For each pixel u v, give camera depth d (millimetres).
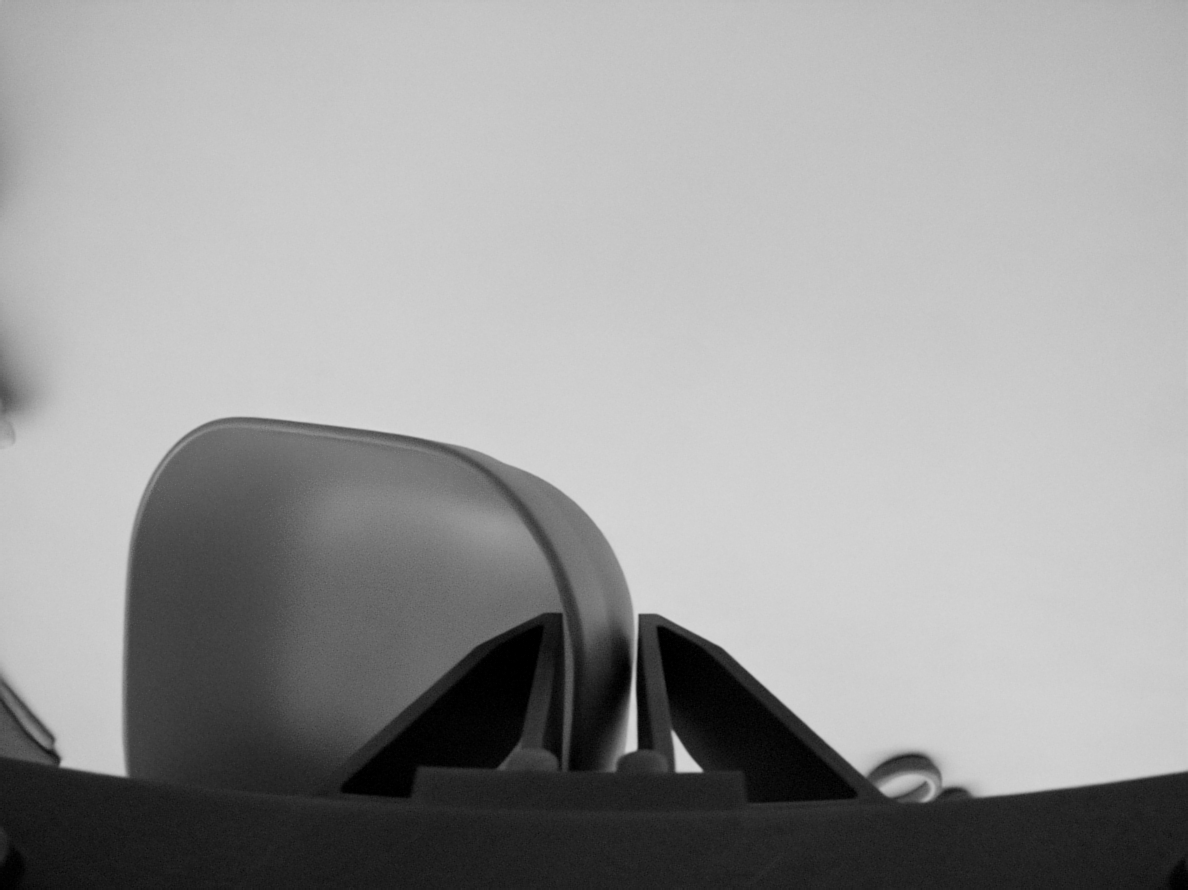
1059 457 301
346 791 82
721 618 359
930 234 272
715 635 364
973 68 245
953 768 384
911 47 245
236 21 270
